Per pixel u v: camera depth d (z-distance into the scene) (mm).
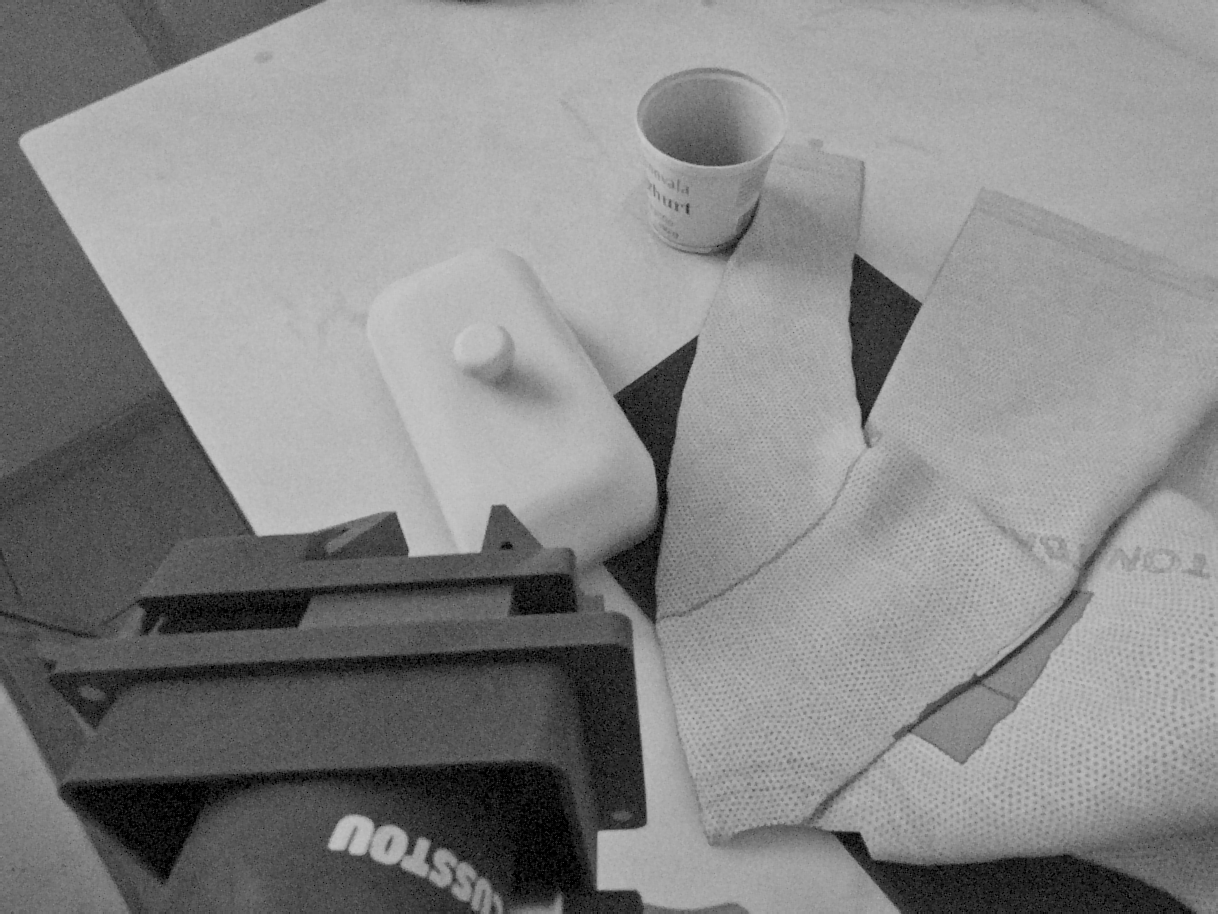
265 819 101
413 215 379
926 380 318
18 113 770
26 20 720
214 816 106
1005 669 249
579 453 245
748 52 439
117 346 1047
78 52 767
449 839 106
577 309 347
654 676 264
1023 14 451
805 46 441
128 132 416
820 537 283
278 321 347
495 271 286
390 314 279
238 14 842
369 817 102
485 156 400
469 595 128
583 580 282
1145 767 202
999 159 390
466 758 103
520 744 104
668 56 439
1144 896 227
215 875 96
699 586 275
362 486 304
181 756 107
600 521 248
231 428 319
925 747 237
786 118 315
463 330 249
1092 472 273
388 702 112
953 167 388
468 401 257
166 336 344
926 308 337
